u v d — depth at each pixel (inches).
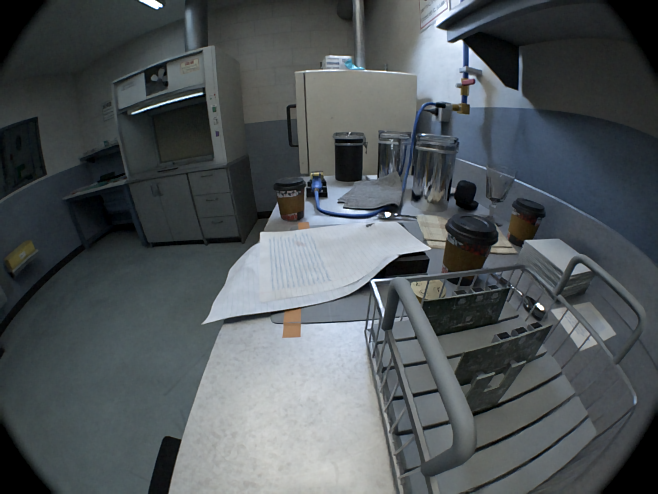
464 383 6.31
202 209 82.37
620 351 3.00
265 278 13.72
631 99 4.20
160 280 69.46
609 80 5.59
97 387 31.61
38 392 21.40
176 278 70.71
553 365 5.83
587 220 10.88
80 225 88.72
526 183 18.12
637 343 4.87
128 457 21.10
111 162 93.05
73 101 67.78
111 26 42.85
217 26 68.06
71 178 79.40
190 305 59.34
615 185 8.14
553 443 3.60
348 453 5.56
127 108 60.28
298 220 21.93
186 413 32.41
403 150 27.28
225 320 10.85
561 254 10.99
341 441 5.94
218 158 73.53
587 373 5.58
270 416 6.72
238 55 76.26
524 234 15.45
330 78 33.66
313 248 16.89
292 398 7.39
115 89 56.02
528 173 17.64
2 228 34.92
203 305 59.60
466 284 12.29
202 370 41.49
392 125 37.90
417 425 3.73
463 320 8.19
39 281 57.96
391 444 5.28
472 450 1.99
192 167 75.02
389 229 16.44
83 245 90.85
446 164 20.57
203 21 57.24
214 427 6.12
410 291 4.65
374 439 5.92
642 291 5.49
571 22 5.13
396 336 8.47
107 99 75.66
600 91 7.00
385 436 5.97
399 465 5.03
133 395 32.97
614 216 8.58
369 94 35.14
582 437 2.82
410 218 21.73
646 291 5.10
